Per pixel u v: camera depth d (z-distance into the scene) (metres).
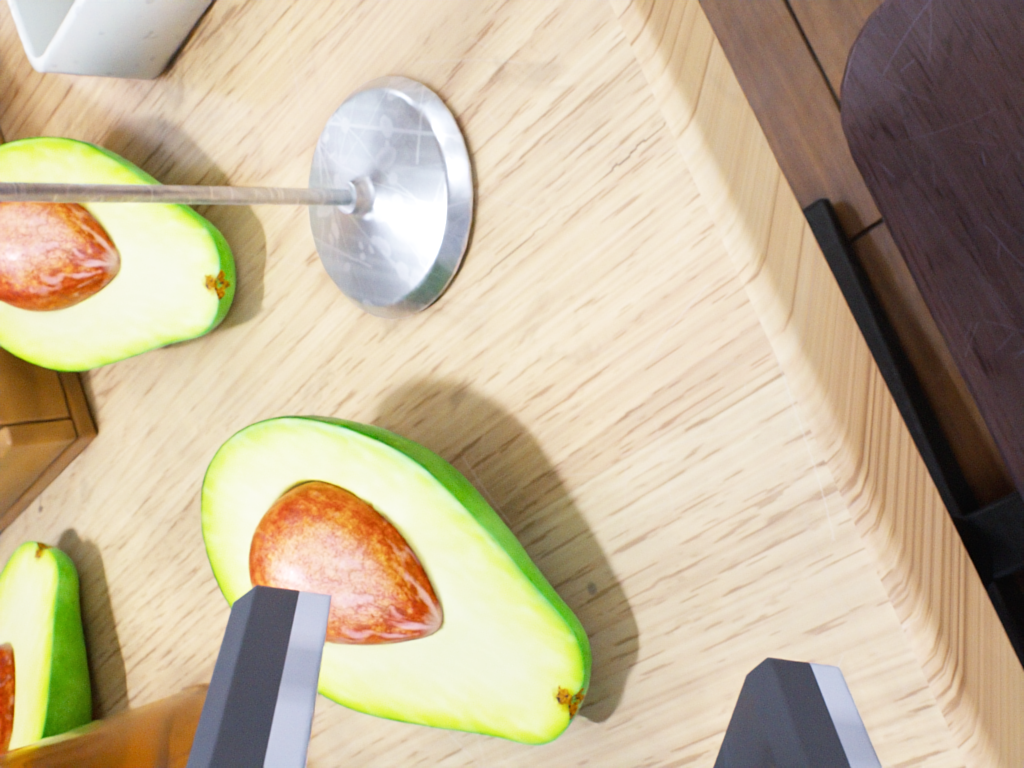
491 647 0.323
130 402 0.469
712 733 0.309
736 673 0.303
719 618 0.305
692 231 0.301
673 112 0.302
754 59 1.160
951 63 0.559
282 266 0.403
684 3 0.322
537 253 0.333
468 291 0.350
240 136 0.412
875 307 1.078
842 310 0.304
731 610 0.302
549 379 0.334
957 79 0.558
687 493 0.308
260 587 0.129
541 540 0.340
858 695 0.282
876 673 0.278
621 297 0.316
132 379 0.467
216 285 0.401
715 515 0.303
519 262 0.337
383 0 0.363
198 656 0.453
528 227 0.334
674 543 0.312
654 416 0.312
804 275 0.301
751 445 0.295
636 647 0.322
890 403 0.300
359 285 0.368
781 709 0.127
